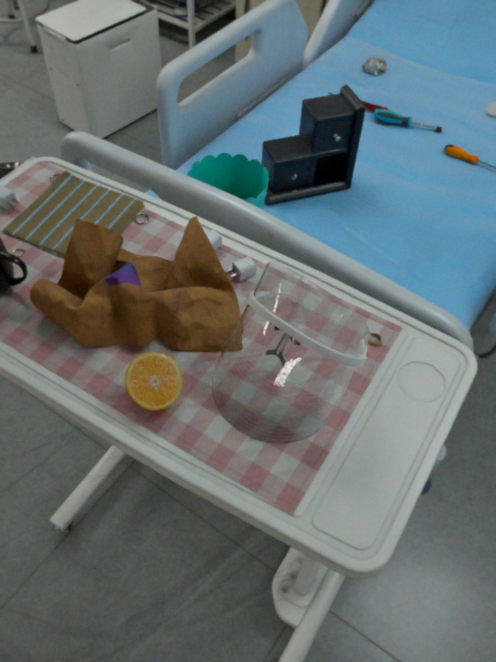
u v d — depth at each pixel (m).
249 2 2.760
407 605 1.559
